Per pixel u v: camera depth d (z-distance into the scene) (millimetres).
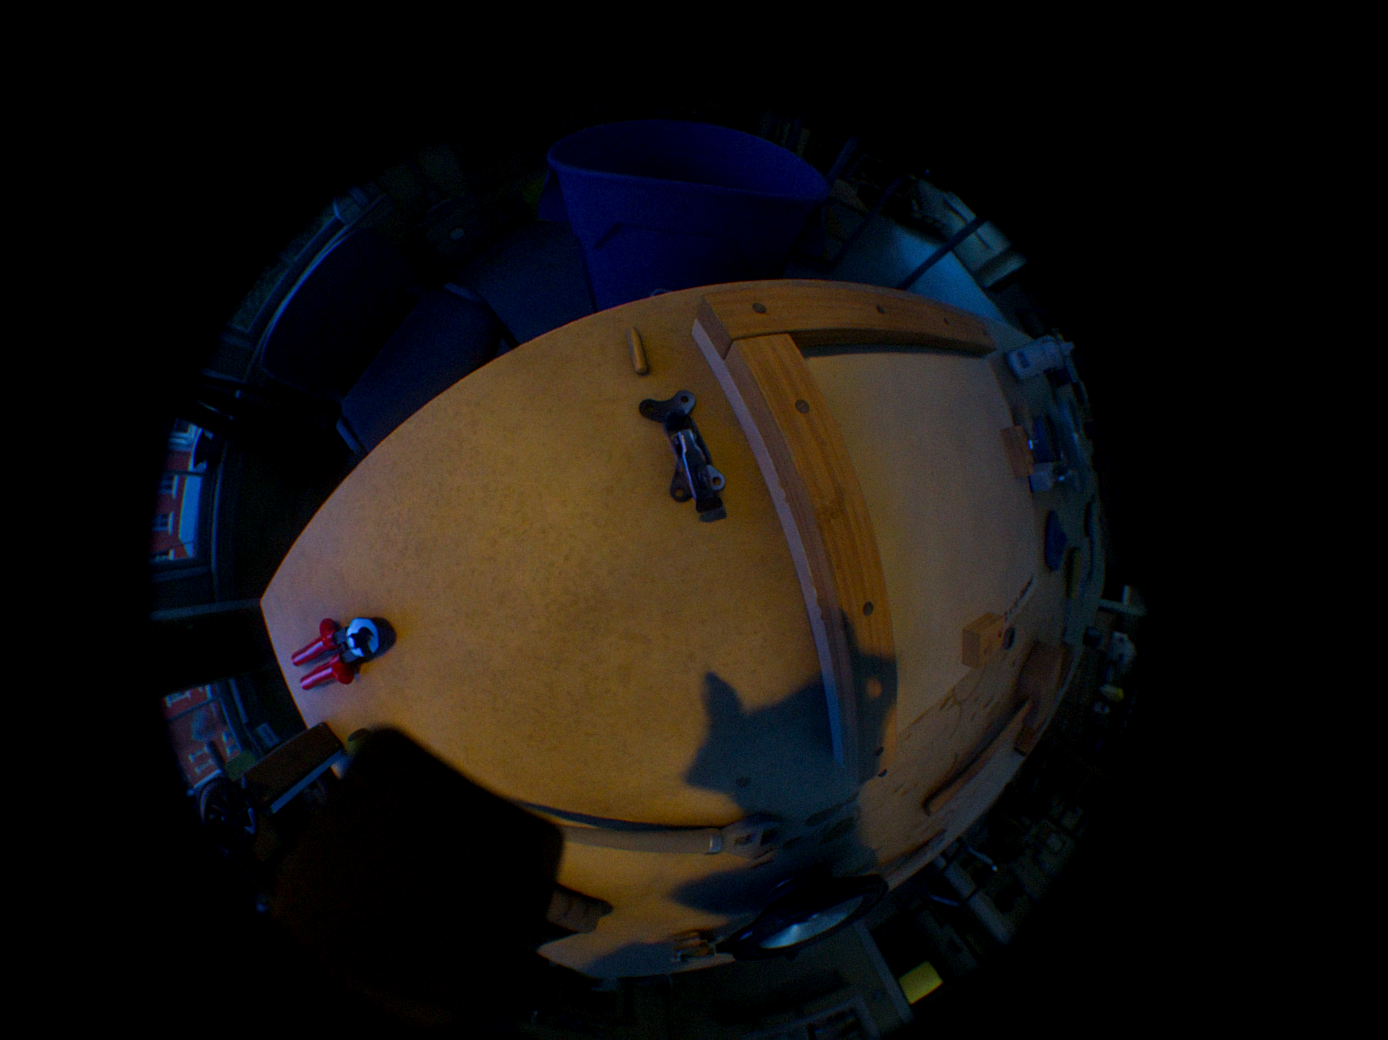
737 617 186
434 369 490
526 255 794
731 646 189
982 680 209
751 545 180
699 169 268
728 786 206
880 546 164
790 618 187
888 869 262
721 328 123
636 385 163
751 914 252
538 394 162
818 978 928
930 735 213
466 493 170
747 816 213
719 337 131
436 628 182
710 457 171
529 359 157
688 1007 1089
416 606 179
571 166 149
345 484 162
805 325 119
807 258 792
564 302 864
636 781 203
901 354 141
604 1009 815
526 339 889
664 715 194
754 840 203
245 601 467
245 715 433
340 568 172
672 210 238
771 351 122
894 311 113
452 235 564
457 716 192
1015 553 168
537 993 735
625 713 194
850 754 173
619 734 196
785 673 193
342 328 314
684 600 183
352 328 342
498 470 168
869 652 148
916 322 114
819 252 353
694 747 199
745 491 175
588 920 198
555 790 203
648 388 164
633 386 163
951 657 180
